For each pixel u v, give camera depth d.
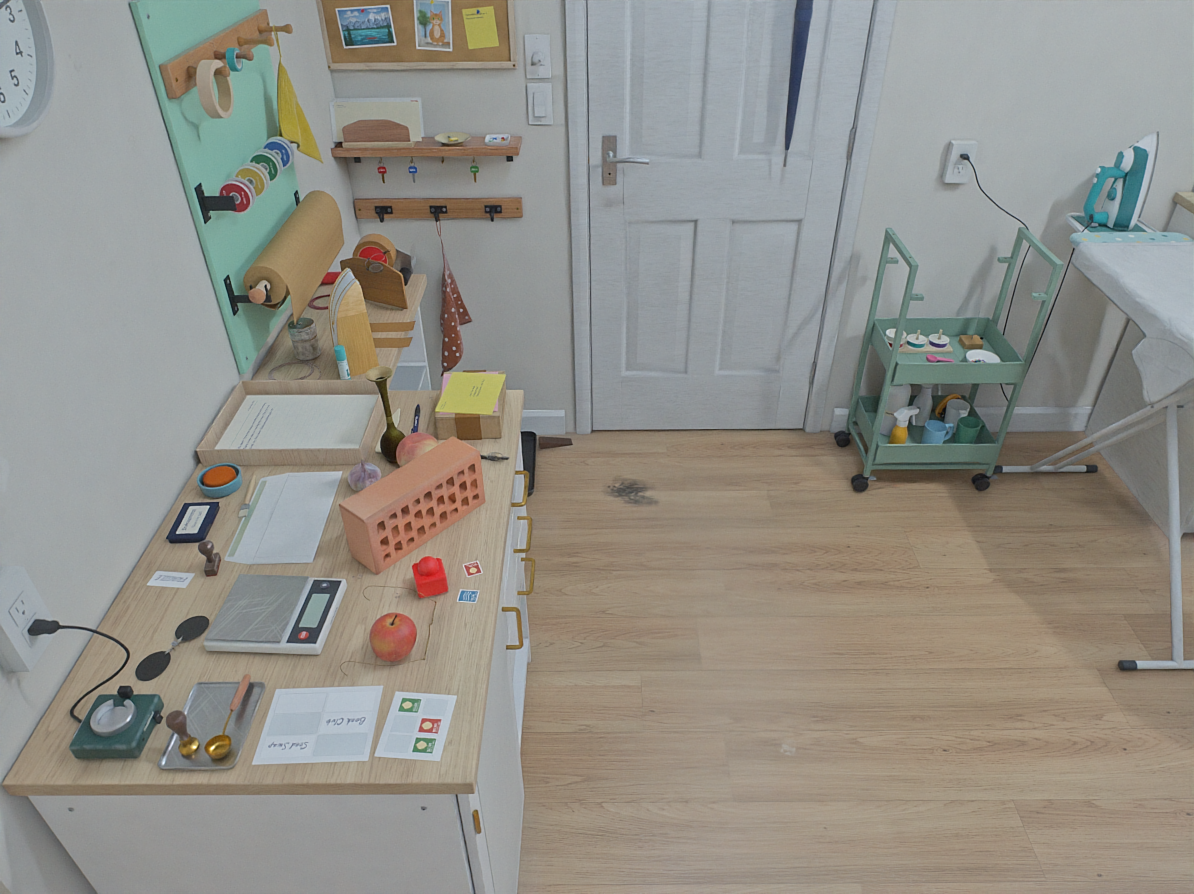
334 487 1.538
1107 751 2.069
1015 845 1.881
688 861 1.857
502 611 1.487
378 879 1.213
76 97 1.239
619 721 2.148
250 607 1.270
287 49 2.085
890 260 2.660
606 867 1.848
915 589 2.510
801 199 2.647
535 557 2.630
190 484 1.552
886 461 2.797
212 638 1.223
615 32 2.363
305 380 1.768
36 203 1.149
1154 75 2.430
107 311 1.315
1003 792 1.984
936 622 2.406
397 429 1.577
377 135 2.419
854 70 2.423
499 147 2.415
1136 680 2.239
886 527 2.731
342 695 1.173
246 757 1.096
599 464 3.009
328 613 1.267
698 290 2.830
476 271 2.786
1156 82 2.441
